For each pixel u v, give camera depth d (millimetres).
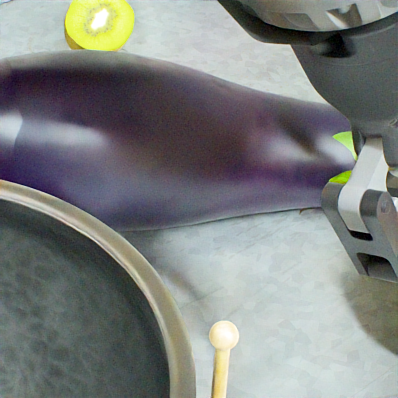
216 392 436
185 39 809
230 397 523
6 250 473
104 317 455
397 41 335
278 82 764
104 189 539
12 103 519
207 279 593
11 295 482
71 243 446
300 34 345
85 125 526
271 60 789
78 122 525
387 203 369
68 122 523
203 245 616
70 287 464
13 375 486
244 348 551
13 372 486
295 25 331
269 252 613
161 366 419
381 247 386
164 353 413
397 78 349
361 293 588
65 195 536
